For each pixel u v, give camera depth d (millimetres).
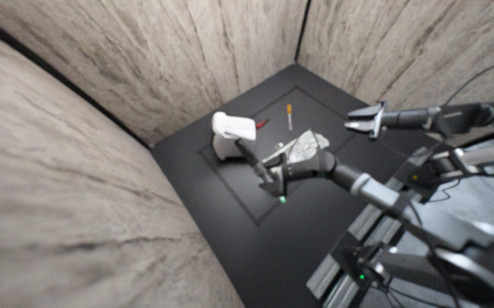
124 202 345
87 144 391
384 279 463
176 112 893
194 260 456
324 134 967
